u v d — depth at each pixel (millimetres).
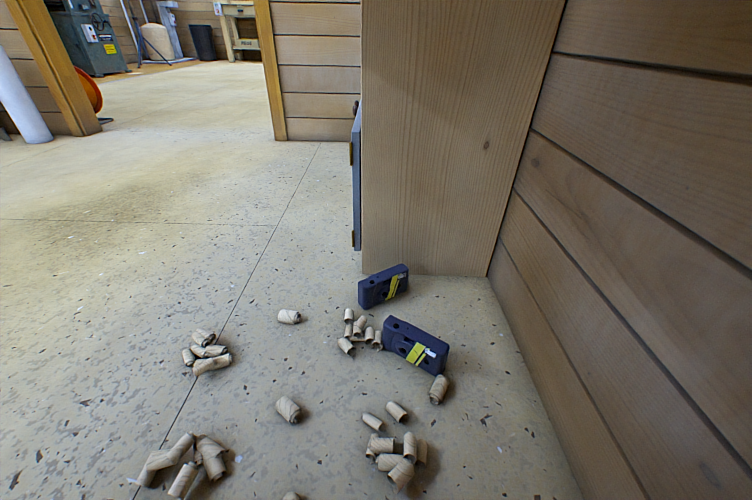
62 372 524
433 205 641
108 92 2682
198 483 400
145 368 533
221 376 523
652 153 306
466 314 647
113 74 3651
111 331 596
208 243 842
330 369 537
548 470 418
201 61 5182
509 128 552
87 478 402
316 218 963
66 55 1504
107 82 3139
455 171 599
